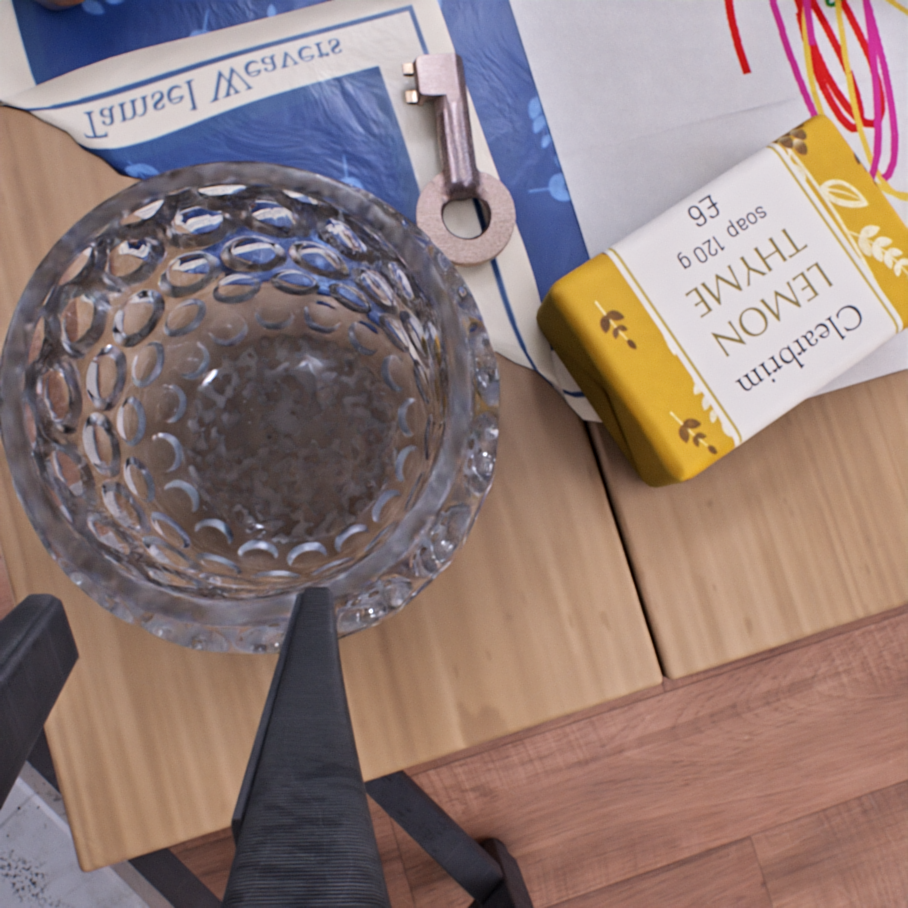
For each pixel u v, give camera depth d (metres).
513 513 0.216
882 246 0.201
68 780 0.201
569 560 0.216
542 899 0.958
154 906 0.314
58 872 0.308
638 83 0.230
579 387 0.215
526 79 0.229
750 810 0.986
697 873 0.974
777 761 0.995
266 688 0.207
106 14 0.221
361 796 0.082
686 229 0.198
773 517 0.221
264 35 0.224
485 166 0.225
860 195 0.202
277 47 0.224
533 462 0.218
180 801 0.203
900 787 1.003
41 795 0.314
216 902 0.356
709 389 0.194
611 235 0.225
